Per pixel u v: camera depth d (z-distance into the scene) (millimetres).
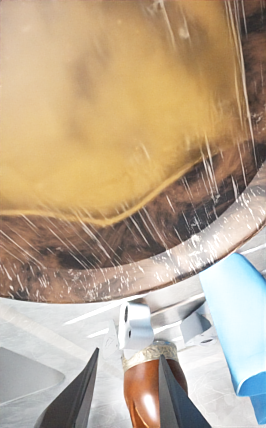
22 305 242
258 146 161
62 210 171
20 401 399
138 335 231
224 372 433
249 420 380
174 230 200
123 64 120
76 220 178
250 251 237
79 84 123
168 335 335
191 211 189
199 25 115
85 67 119
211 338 295
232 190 181
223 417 395
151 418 282
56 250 195
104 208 175
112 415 463
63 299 200
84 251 200
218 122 146
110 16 108
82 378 164
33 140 136
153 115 137
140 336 232
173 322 312
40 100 124
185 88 131
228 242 190
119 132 141
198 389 433
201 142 153
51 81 120
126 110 134
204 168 166
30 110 126
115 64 119
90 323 284
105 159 150
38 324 268
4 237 178
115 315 280
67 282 206
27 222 173
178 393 160
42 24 106
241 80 133
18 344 278
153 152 152
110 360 361
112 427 450
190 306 292
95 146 145
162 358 194
